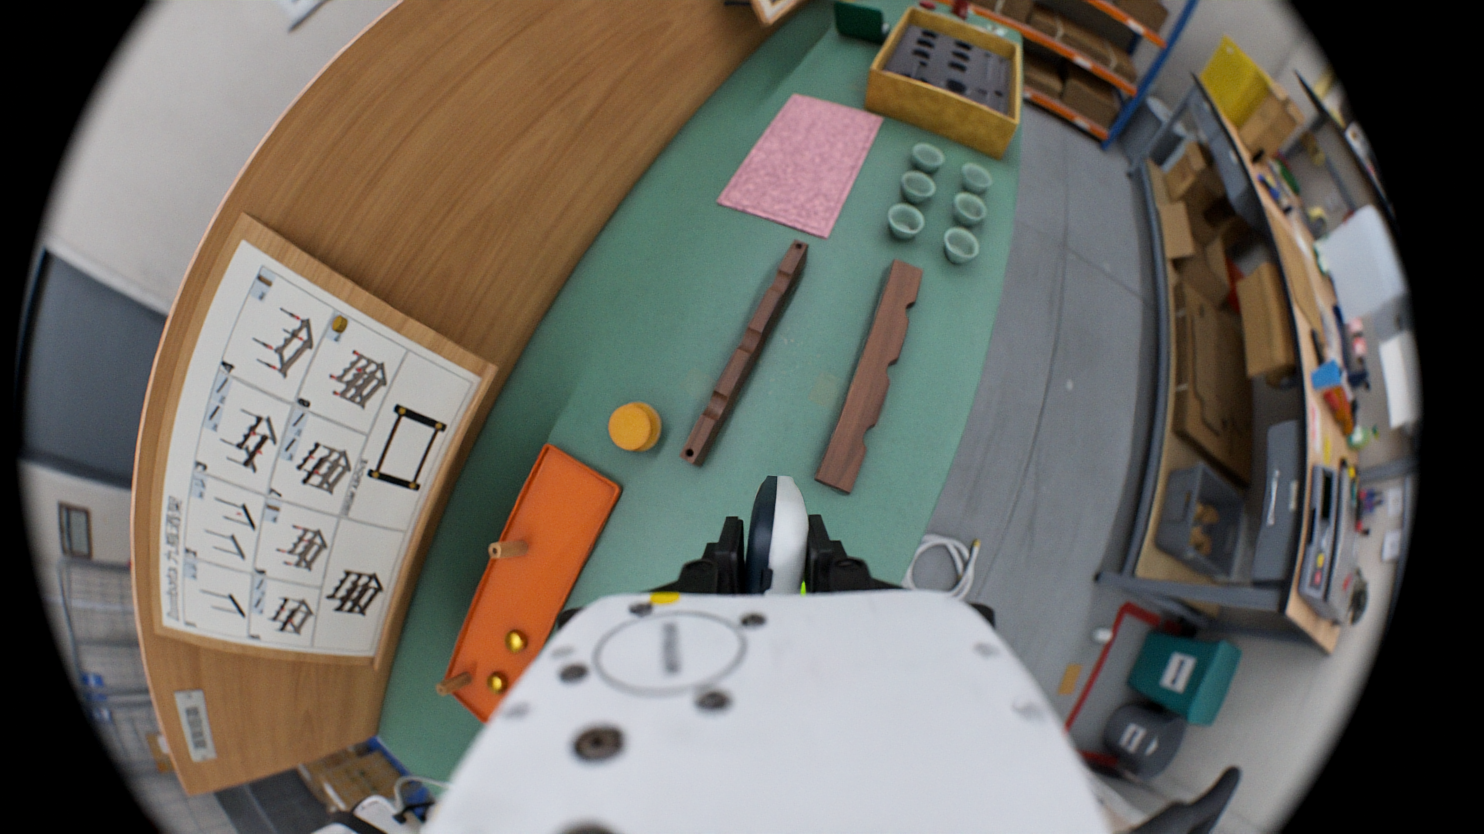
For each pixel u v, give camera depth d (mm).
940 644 61
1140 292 1190
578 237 582
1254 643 394
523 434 552
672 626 77
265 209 170
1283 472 319
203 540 162
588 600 482
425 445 374
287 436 240
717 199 602
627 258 598
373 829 148
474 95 302
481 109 320
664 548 486
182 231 649
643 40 450
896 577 436
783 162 600
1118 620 923
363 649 335
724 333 542
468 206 379
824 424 494
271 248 185
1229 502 666
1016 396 1204
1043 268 1293
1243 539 579
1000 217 527
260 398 210
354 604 323
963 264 517
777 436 499
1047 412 1170
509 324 534
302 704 292
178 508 137
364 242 282
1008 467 1155
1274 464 345
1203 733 405
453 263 399
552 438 543
